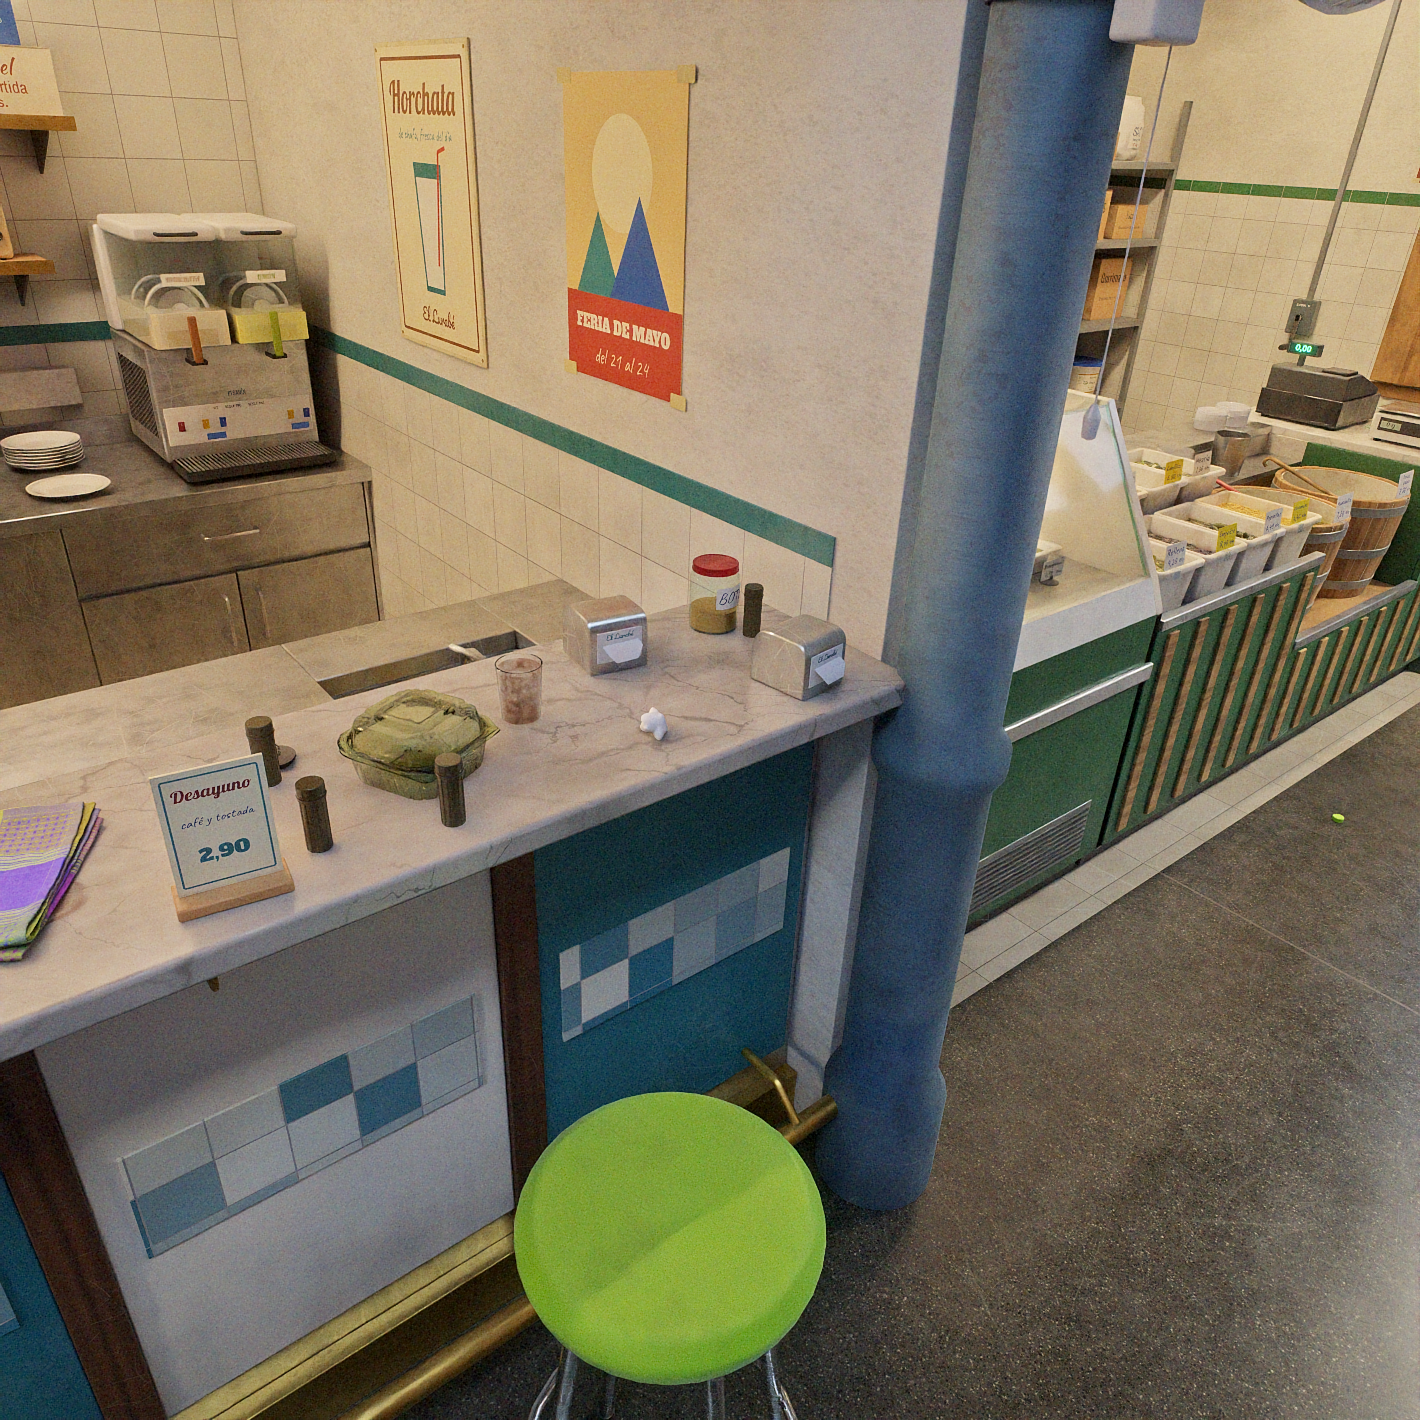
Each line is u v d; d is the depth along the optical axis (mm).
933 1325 1829
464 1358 1542
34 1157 1169
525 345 2210
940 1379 1750
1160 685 2723
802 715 1470
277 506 2957
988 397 1331
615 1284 1071
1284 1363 1796
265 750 1241
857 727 1727
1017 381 1314
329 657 1972
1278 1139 2202
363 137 2527
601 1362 1029
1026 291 1265
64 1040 1149
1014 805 2504
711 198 1656
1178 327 5423
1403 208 4544
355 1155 1490
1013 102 1191
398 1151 1541
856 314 1492
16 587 2637
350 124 2562
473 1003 1510
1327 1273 1943
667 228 1752
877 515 1565
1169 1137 2195
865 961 1819
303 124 2774
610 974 1675
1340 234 4752
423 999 1452
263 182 3104
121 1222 1289
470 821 1218
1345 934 2788
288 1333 1549
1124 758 2791
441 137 2233
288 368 2992
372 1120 1478
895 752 1597
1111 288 5424
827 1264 1920
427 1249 1670
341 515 3082
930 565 1468
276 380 2985
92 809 1176
